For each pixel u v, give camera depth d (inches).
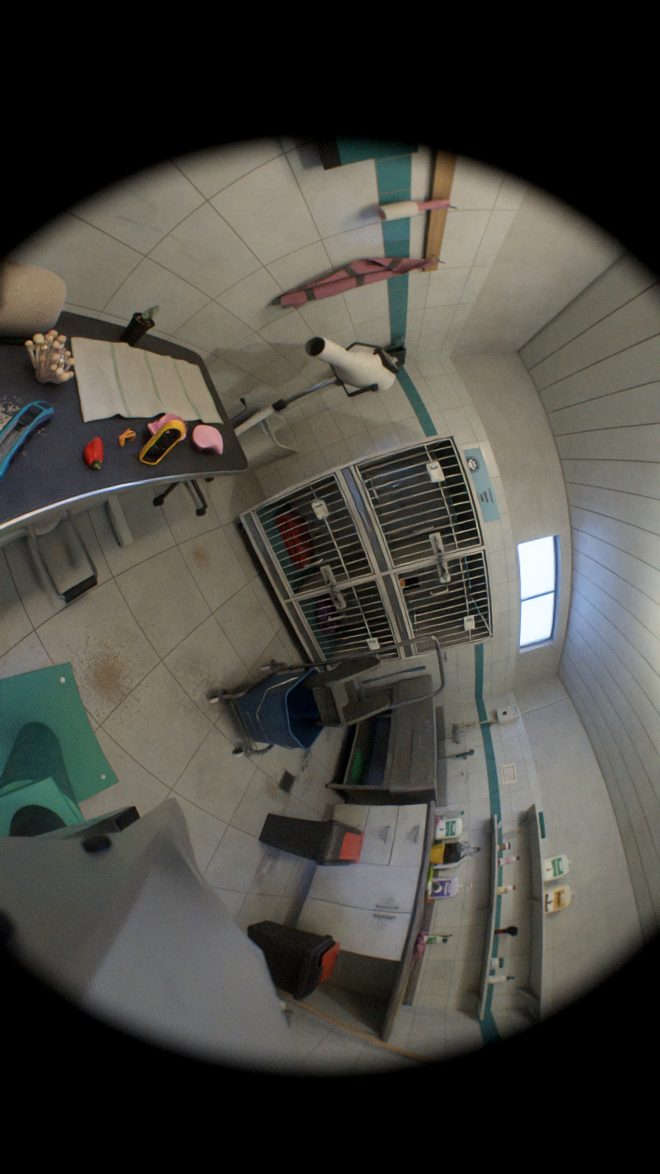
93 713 20.28
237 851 29.59
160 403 13.06
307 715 49.66
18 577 13.02
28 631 13.98
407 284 11.50
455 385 42.33
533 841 25.96
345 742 87.04
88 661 21.91
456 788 61.46
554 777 40.73
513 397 37.13
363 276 9.62
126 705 25.58
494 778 56.29
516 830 34.40
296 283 11.15
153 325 7.73
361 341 29.71
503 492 54.26
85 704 19.60
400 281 11.00
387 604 56.33
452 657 86.57
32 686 12.78
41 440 4.74
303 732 43.55
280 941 13.70
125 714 24.91
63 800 4.41
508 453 47.83
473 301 12.18
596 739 35.86
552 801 34.22
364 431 58.46
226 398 38.75
